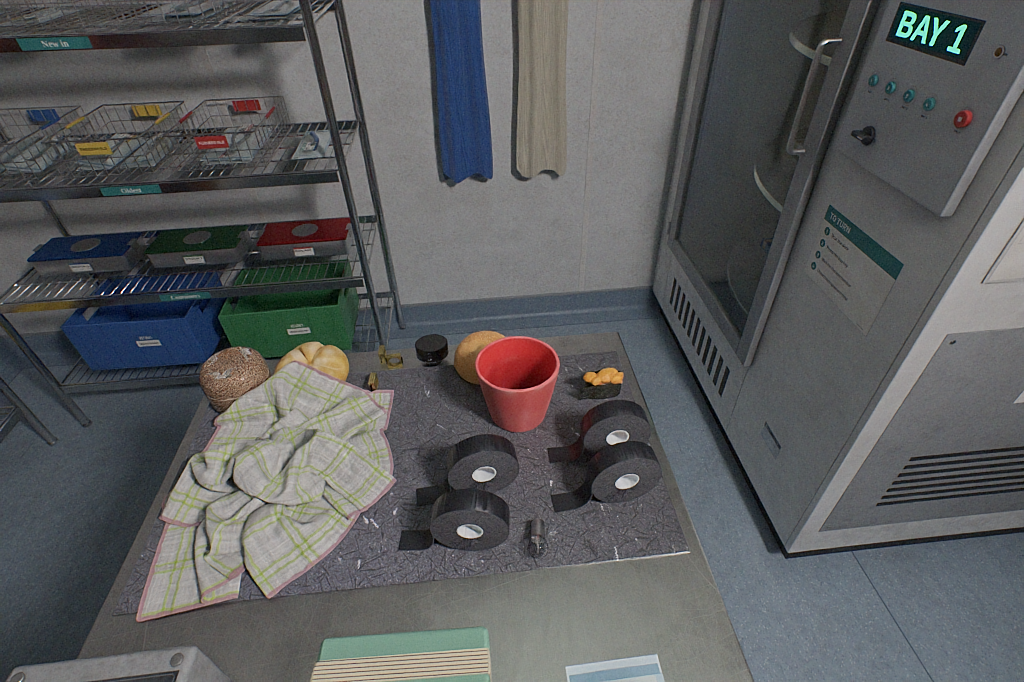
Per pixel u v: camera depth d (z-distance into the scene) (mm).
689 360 1985
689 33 1718
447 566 582
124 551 1551
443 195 1985
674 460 1767
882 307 1009
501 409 687
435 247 2121
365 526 620
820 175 1157
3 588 1475
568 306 2376
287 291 1657
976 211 807
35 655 1342
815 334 1220
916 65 866
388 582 569
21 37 1172
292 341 1867
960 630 1349
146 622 544
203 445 716
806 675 1277
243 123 1749
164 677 430
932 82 839
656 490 651
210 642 528
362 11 1585
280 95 1708
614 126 1887
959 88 795
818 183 1166
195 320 1821
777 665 1294
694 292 1889
